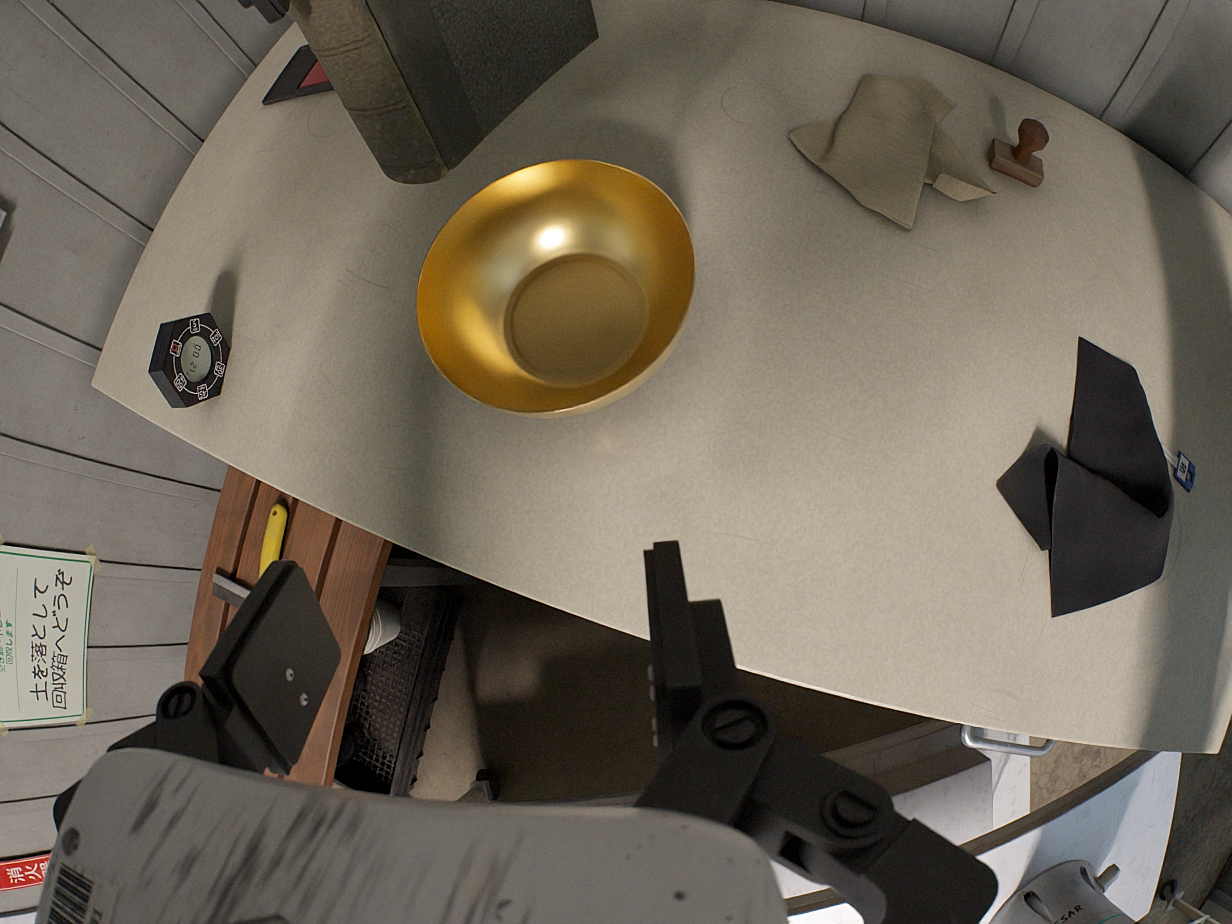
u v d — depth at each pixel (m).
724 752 0.072
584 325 0.409
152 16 0.379
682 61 0.450
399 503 0.410
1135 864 0.311
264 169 0.517
